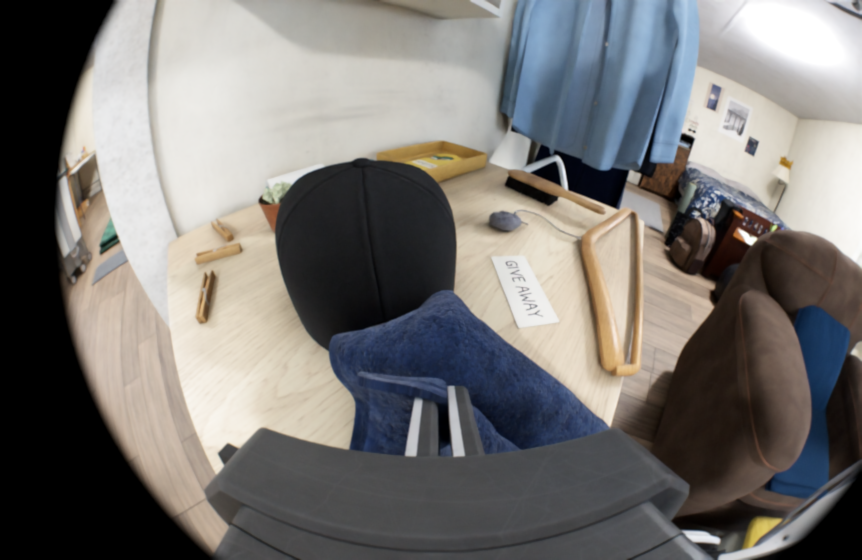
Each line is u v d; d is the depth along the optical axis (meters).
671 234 2.110
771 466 0.142
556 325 0.241
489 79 0.776
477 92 0.755
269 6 0.202
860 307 0.252
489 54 0.717
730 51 1.797
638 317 0.247
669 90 0.546
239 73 0.220
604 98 0.664
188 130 0.179
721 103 2.910
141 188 0.119
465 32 0.590
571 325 0.243
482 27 0.632
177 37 0.097
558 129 0.728
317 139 0.398
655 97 0.585
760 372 0.323
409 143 0.611
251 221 0.276
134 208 0.110
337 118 0.416
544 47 0.720
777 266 0.571
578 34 0.597
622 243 0.412
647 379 0.948
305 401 0.125
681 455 0.405
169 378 0.338
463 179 0.535
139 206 0.119
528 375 0.141
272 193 0.258
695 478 0.290
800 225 1.926
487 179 0.558
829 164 1.385
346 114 0.429
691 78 0.556
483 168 0.620
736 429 0.292
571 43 0.649
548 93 0.787
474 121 0.807
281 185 0.260
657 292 1.535
